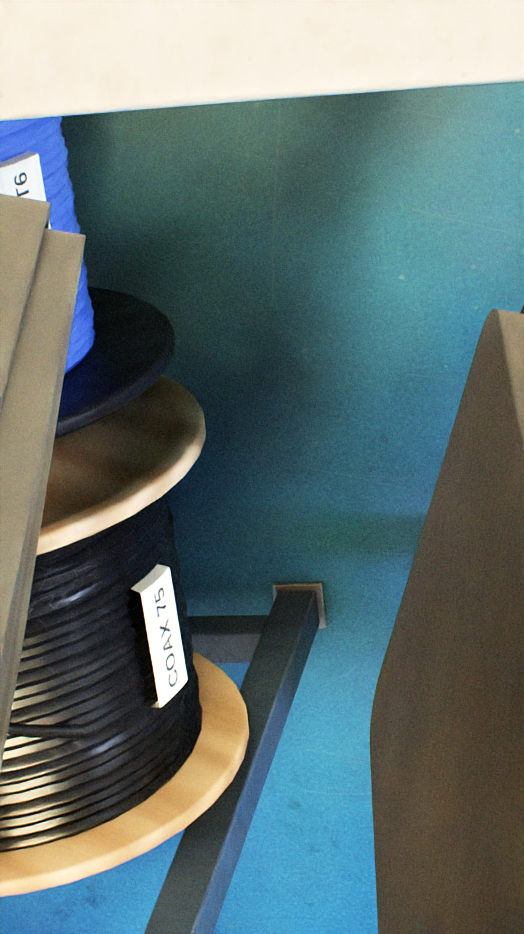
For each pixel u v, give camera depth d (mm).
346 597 1331
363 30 257
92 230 1251
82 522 949
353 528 1307
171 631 1046
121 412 1086
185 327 1267
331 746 1386
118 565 1010
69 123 1222
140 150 1221
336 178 1204
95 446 1044
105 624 1011
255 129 1200
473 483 94
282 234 1227
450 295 1222
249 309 1253
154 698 1054
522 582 80
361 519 1303
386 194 1202
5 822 1022
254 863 1445
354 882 1435
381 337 1243
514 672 79
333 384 1264
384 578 1319
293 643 1260
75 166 1234
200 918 999
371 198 1205
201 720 1129
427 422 1263
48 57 268
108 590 1008
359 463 1285
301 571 1329
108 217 1245
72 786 1025
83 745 1021
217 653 1296
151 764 1060
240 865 1449
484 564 88
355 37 258
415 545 1303
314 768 1397
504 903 74
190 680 1103
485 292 1216
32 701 999
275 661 1241
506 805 77
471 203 1193
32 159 936
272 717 1182
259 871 1448
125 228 1246
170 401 1087
